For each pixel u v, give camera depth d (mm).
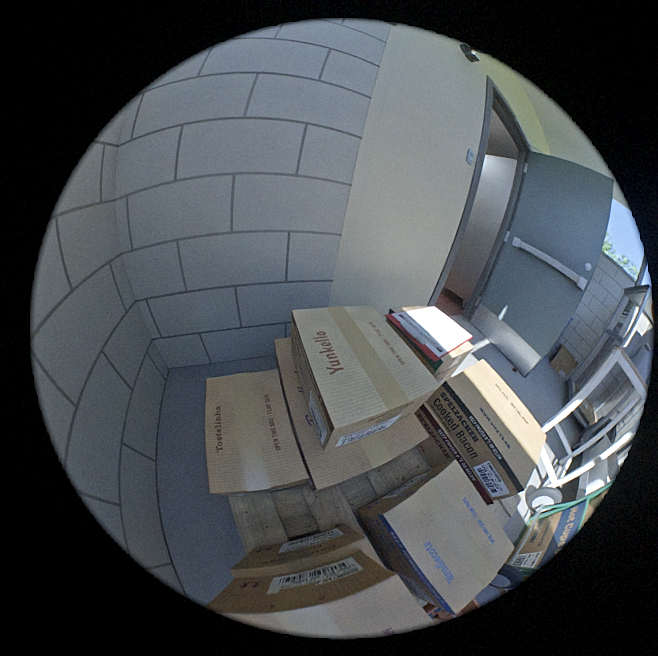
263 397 397
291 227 550
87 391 122
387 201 607
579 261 496
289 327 820
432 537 157
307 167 430
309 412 384
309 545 177
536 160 475
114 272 259
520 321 1115
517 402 368
